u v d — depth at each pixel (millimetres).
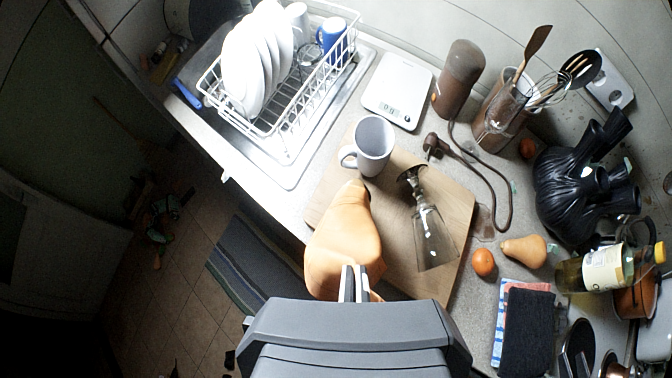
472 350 328
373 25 593
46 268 627
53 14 402
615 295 276
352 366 65
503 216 412
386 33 587
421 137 498
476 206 427
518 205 416
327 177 456
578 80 217
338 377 61
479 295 363
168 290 1216
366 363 65
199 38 741
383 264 383
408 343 69
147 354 1048
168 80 679
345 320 83
